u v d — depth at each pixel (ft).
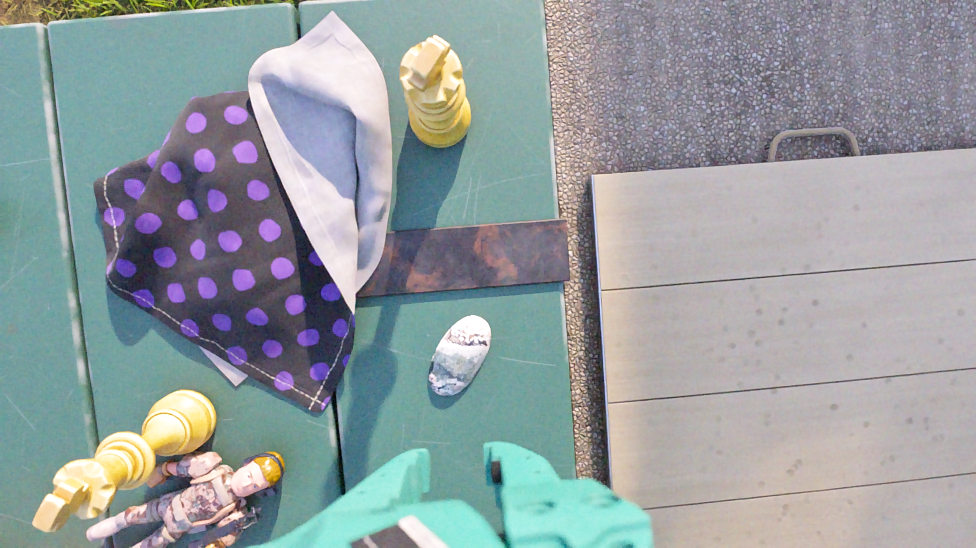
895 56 2.732
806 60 2.717
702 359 2.706
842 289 2.709
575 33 2.668
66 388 0.881
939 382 2.761
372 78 0.835
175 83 0.855
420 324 0.894
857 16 2.711
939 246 2.712
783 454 2.756
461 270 0.883
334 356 0.884
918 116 2.757
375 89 0.829
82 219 0.864
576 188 2.719
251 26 0.853
